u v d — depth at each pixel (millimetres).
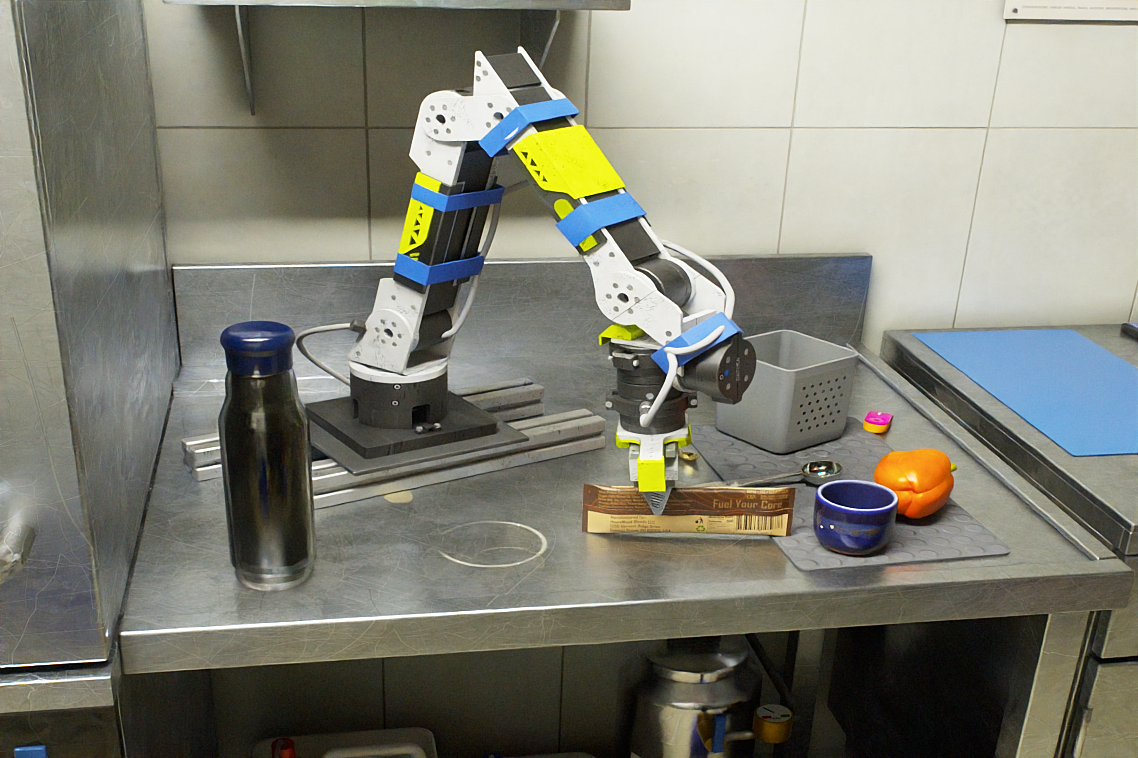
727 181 1759
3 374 950
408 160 1676
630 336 1210
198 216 1663
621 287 1179
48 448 981
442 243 1294
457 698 2056
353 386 1405
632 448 1235
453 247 1320
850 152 1771
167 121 1606
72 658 1062
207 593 1182
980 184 1823
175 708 1482
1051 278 1906
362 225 1703
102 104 1184
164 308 1589
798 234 1810
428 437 1389
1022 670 1358
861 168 1783
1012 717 1383
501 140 1197
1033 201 1848
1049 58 1759
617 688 1903
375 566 1238
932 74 1742
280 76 1605
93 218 1104
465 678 2042
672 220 1771
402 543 1282
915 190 1810
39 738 1076
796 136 1749
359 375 1389
